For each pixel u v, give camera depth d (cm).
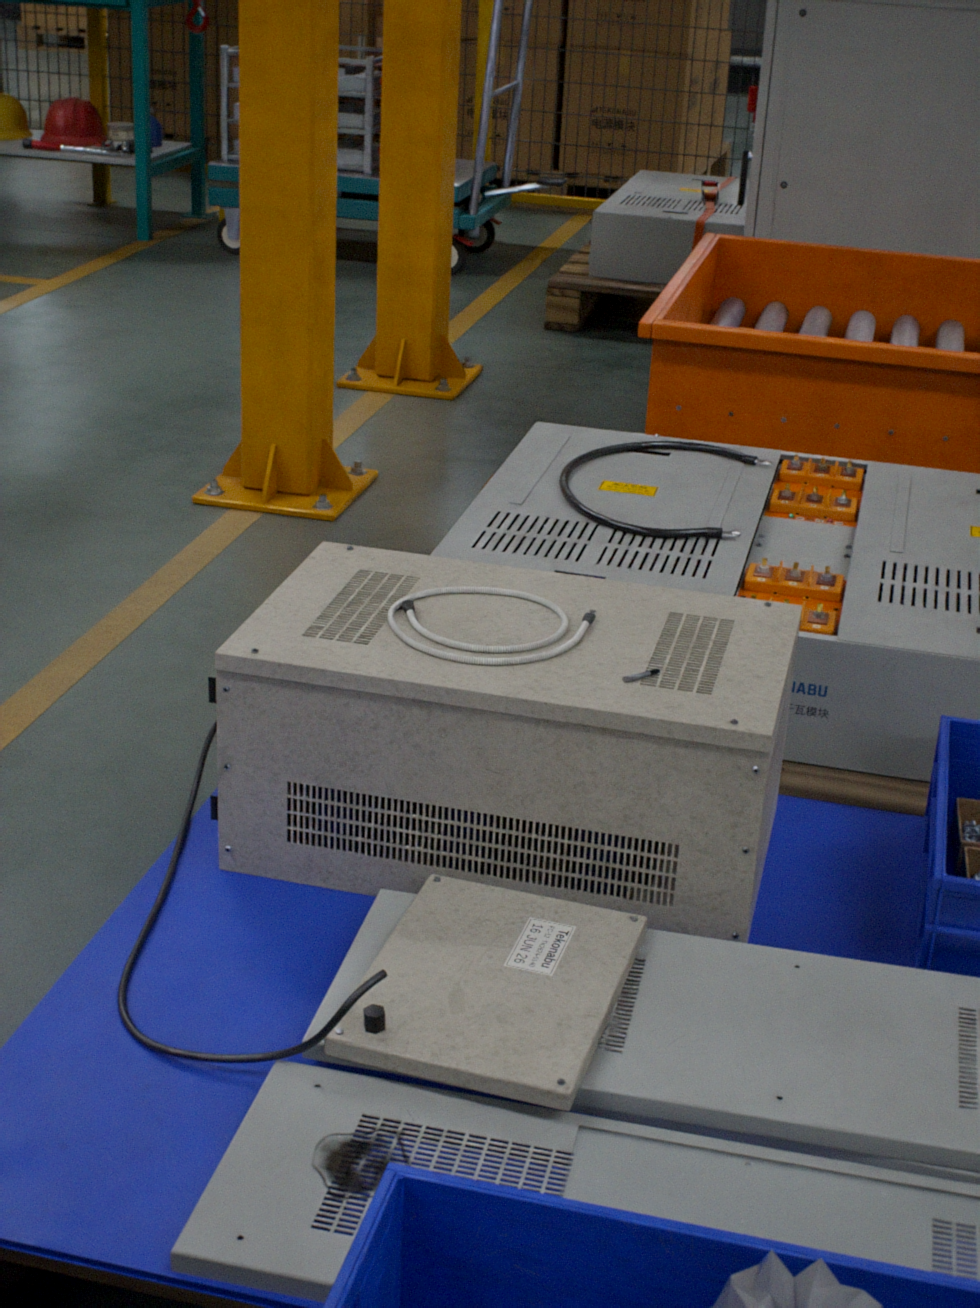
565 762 190.9
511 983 177.6
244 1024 180.3
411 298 440.4
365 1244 113.1
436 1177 119.1
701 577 251.1
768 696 192.3
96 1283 167.6
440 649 199.4
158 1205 155.8
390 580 217.3
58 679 286.0
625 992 184.0
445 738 193.3
